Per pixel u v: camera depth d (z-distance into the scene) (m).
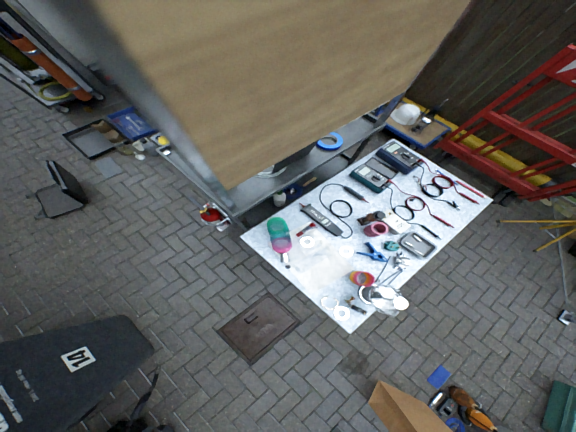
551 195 1.610
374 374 1.277
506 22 1.337
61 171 1.418
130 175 1.709
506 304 1.483
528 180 1.819
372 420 1.194
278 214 0.804
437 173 0.923
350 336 1.349
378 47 0.406
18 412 0.612
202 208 0.992
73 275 1.393
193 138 0.314
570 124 1.492
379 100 0.649
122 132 1.866
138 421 1.134
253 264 1.489
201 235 1.547
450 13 0.463
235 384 1.220
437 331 1.391
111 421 1.129
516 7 1.268
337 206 0.832
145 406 1.159
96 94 1.911
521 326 1.431
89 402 0.769
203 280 1.429
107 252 1.463
